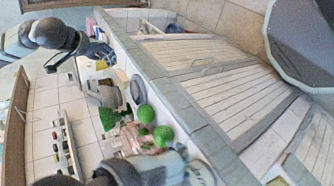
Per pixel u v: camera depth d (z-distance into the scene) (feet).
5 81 3.255
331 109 1.881
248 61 2.496
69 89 3.578
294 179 0.888
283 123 1.419
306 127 1.342
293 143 1.233
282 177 0.980
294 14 1.571
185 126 1.107
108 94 2.364
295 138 1.290
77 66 2.698
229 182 0.824
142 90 1.543
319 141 1.326
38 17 5.035
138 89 1.568
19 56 0.949
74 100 3.357
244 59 2.498
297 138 1.294
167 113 1.294
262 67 2.460
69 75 2.844
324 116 1.757
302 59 1.651
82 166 2.303
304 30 1.527
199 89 1.581
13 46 0.814
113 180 0.448
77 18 6.080
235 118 1.350
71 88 3.619
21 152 2.019
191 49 2.339
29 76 3.628
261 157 1.058
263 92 1.813
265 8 2.495
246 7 2.825
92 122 3.030
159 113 1.429
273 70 2.465
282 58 1.890
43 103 3.062
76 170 1.885
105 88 2.402
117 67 2.367
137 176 0.500
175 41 2.467
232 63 2.242
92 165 2.364
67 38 0.947
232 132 1.215
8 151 1.623
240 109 1.463
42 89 3.366
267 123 1.359
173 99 1.291
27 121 2.594
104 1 4.980
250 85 1.873
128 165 0.518
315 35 1.425
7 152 1.588
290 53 1.775
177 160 0.651
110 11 3.449
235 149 1.074
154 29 3.445
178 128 1.198
